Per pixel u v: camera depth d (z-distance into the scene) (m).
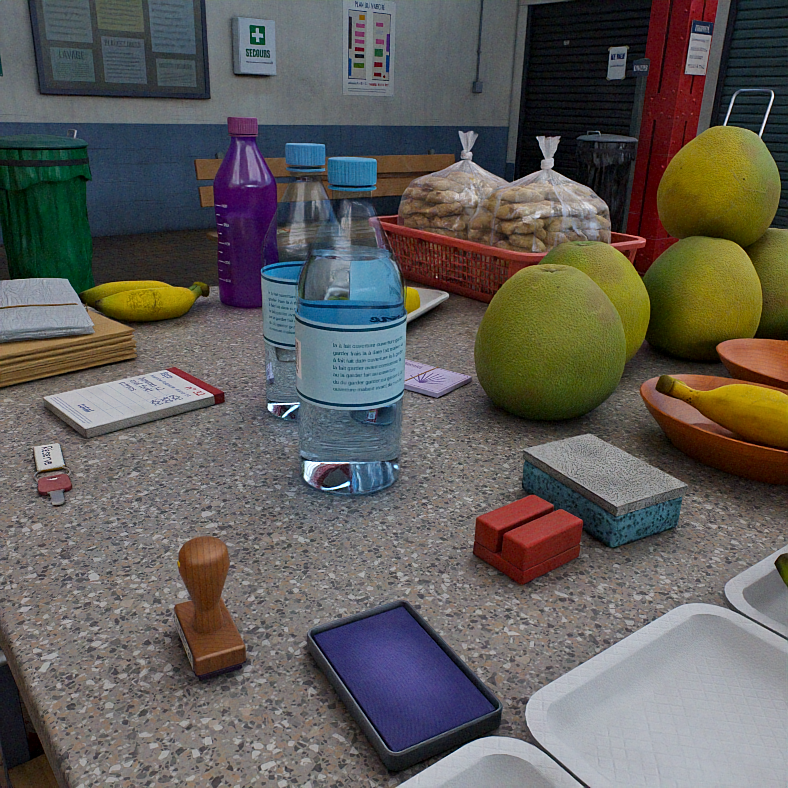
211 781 0.327
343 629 0.409
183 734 0.351
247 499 0.557
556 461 0.553
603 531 0.509
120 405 0.693
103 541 0.500
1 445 0.631
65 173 2.959
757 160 0.885
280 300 0.649
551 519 0.487
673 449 0.660
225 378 0.796
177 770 0.332
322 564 0.482
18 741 1.134
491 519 0.485
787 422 0.576
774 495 0.586
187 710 0.364
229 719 0.360
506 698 0.378
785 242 0.939
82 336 0.809
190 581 0.377
